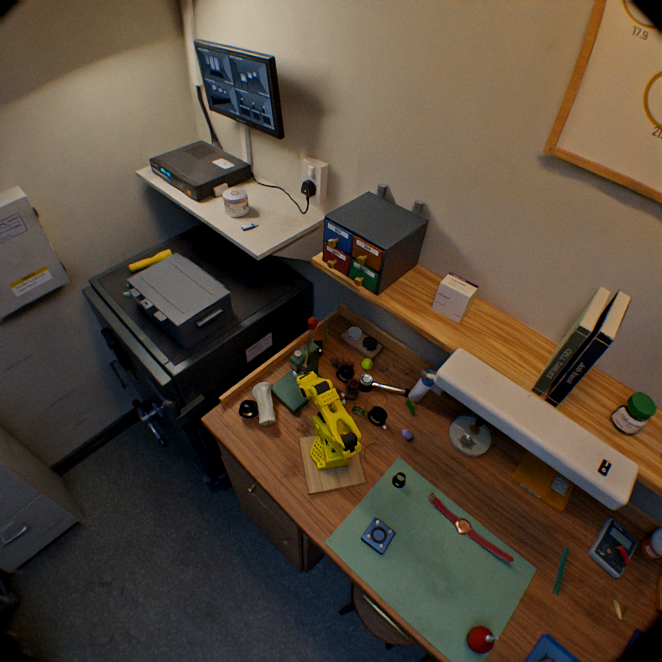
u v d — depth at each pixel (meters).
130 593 1.544
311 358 1.102
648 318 0.703
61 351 1.544
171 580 1.595
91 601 1.503
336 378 1.214
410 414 1.138
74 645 1.372
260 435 1.076
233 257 1.512
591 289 0.762
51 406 1.638
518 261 0.851
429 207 0.943
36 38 0.921
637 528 0.912
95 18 1.008
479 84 0.706
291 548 1.323
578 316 0.812
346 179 1.084
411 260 1.005
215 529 1.756
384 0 0.734
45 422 1.654
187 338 1.172
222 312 1.202
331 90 0.955
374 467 1.026
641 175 0.584
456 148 0.813
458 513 0.948
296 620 1.521
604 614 0.776
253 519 1.637
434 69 0.750
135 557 1.646
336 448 0.903
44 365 1.512
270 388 1.127
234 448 1.047
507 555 0.854
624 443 0.708
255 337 1.349
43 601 1.472
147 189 1.466
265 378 1.204
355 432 0.881
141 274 1.258
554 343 0.880
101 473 1.898
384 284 0.956
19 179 1.103
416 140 0.870
